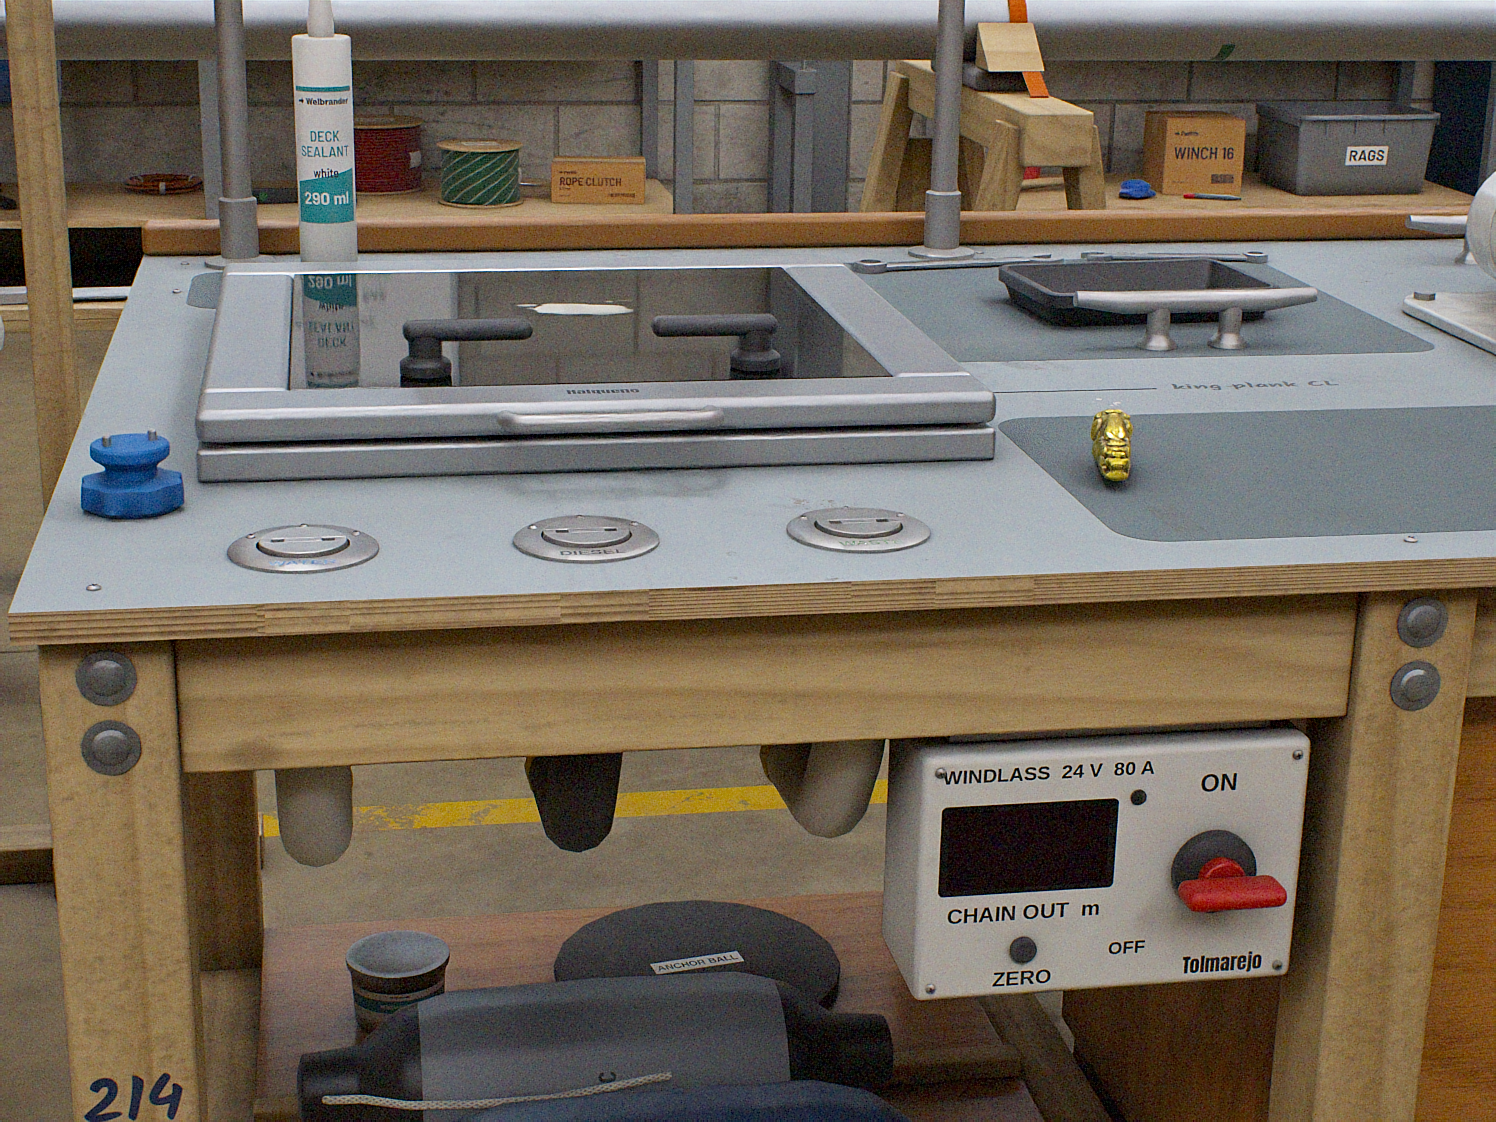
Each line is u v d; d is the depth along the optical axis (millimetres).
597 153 6481
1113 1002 2095
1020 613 1336
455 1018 1899
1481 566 1344
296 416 1438
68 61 6169
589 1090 1881
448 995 1932
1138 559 1327
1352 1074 1460
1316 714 1389
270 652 1267
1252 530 1384
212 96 5571
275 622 1231
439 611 1245
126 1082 1319
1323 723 1430
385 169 6071
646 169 6435
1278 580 1325
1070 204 3107
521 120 6418
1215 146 6308
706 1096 1782
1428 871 1424
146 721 1256
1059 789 1375
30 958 2542
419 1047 1886
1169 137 6288
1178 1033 1932
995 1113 2048
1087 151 3011
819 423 1498
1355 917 1426
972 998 2247
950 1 2161
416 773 3049
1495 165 6238
